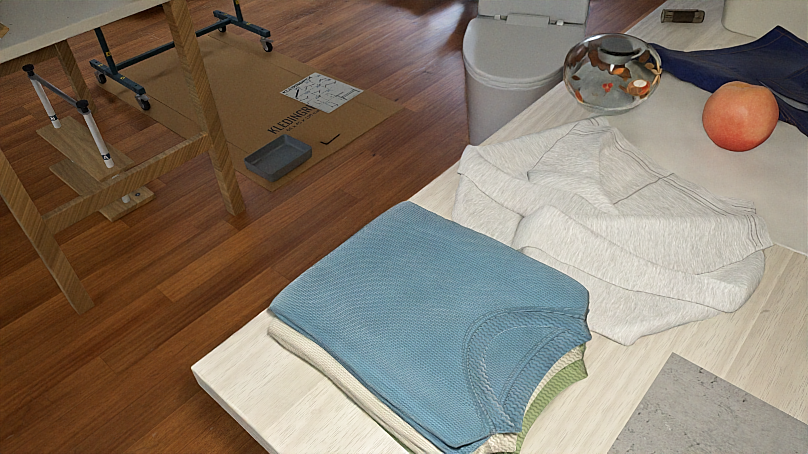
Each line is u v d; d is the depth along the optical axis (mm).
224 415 1363
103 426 1356
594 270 538
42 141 2254
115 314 1602
